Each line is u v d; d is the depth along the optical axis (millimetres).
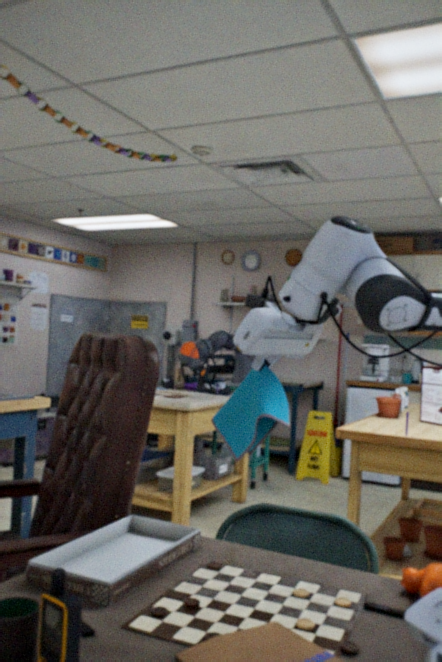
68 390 2093
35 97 2481
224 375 6219
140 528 1521
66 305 6742
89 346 2022
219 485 4173
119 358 1755
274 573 1309
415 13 1965
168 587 1207
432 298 981
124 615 1077
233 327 6687
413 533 3012
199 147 3429
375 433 2547
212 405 3964
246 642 987
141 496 3888
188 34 2175
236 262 6696
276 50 2260
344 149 3362
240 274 6670
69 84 2675
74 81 2639
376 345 5380
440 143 3186
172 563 1328
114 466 1707
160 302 7105
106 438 1708
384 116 2854
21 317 6171
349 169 3742
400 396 3542
